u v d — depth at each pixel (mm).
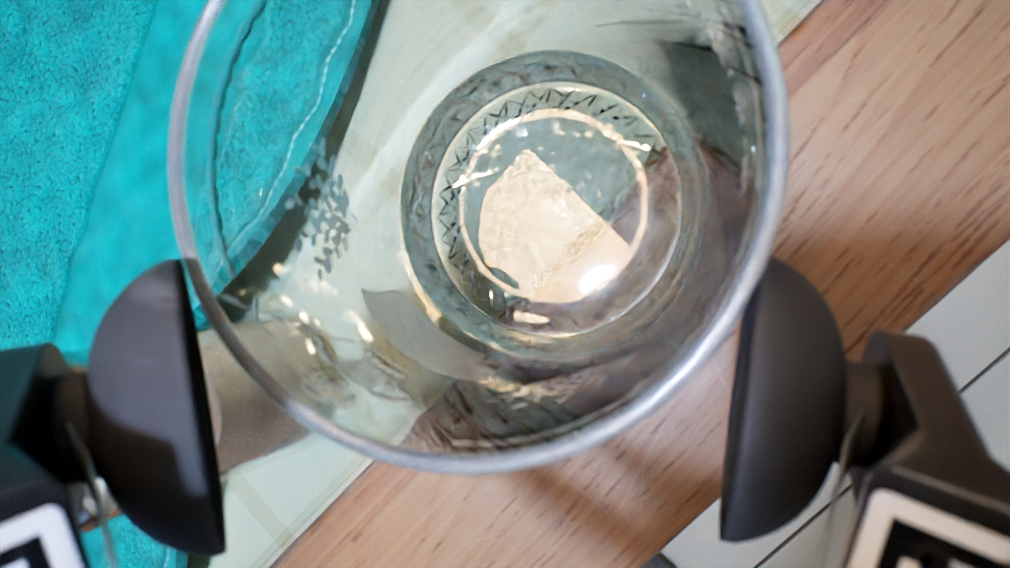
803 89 169
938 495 63
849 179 167
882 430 87
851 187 167
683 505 178
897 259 165
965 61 161
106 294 212
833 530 867
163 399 77
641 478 180
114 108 210
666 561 915
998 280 821
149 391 78
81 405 86
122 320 83
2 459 65
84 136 213
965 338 830
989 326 824
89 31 212
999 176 160
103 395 80
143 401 78
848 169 167
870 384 90
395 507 196
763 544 887
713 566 901
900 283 165
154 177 207
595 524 183
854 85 167
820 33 168
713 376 175
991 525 61
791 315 84
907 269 165
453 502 192
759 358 81
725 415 175
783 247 171
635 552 181
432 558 194
